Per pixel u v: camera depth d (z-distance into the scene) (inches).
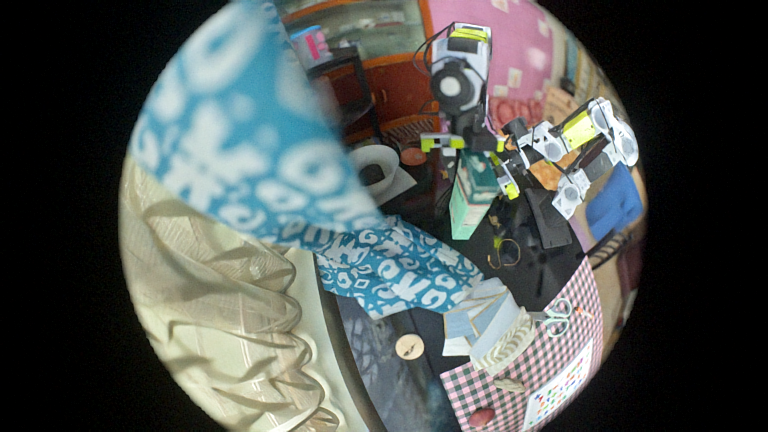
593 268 9.85
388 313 10.72
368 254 12.91
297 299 12.21
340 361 9.39
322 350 9.57
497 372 6.07
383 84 29.43
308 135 2.36
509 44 17.94
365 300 10.76
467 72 5.69
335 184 3.92
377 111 35.11
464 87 5.34
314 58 15.03
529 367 5.21
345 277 12.74
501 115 38.70
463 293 9.53
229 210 3.67
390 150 16.47
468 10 11.05
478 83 5.79
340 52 19.60
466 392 6.08
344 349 11.01
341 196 4.56
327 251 12.76
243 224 4.48
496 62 25.19
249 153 2.25
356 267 13.43
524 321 7.33
